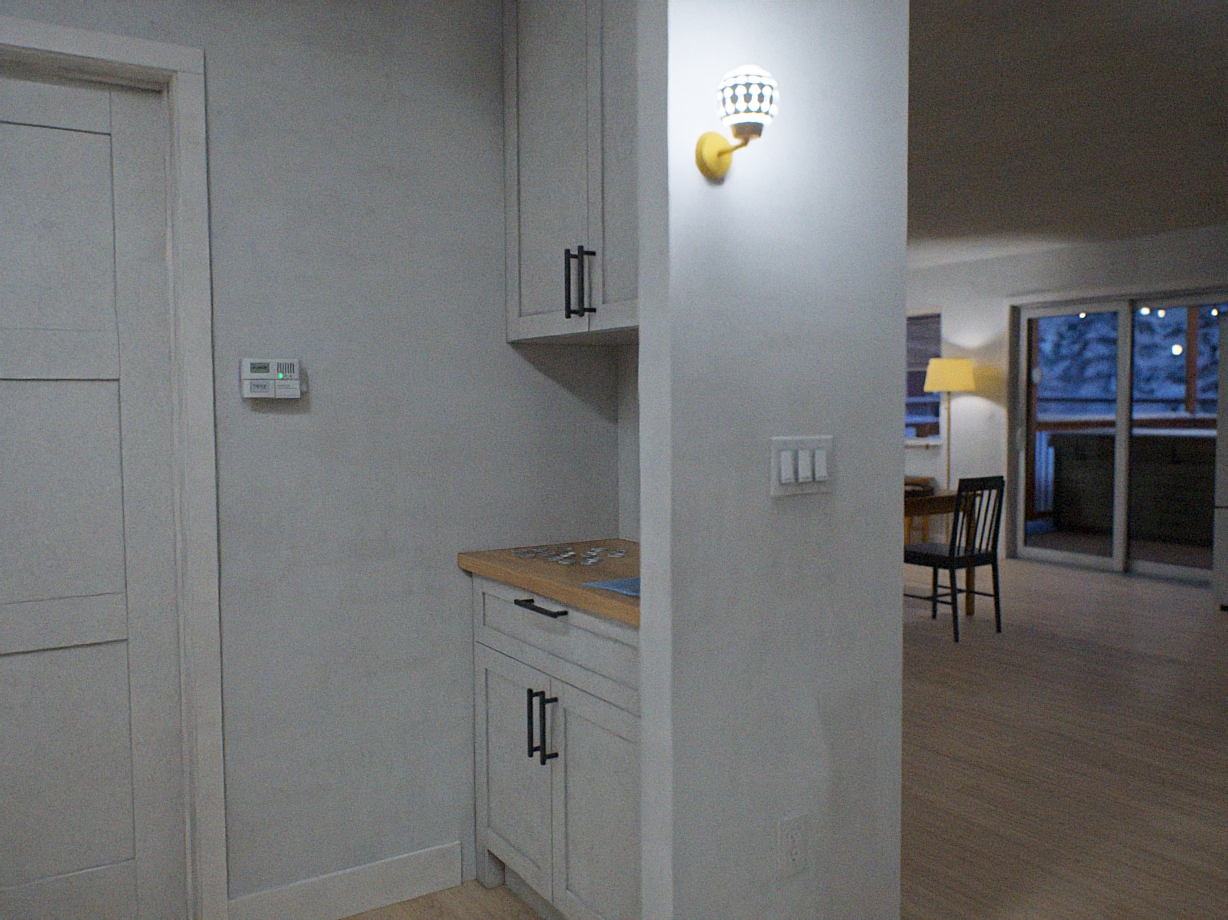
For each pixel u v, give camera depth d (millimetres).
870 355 2117
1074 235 7145
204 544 2344
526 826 2477
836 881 2131
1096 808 3217
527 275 2605
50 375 2269
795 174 1985
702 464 1894
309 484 2484
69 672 2324
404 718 2642
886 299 2135
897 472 2176
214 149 2334
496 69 2702
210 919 2388
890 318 2144
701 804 1928
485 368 2722
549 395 2830
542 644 2374
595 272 2311
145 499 2385
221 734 2383
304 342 2462
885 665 2182
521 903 2634
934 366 8229
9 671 2260
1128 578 7287
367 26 2511
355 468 2544
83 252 2302
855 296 2086
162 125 2359
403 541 2620
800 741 2058
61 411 2293
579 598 2162
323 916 2535
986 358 8312
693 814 1918
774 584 2002
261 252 2399
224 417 2371
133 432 2365
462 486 2702
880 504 2152
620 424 2946
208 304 2326
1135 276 7234
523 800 2486
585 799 2230
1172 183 5422
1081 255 7576
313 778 2521
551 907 2514
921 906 2604
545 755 2291
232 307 2370
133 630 2383
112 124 2313
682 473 1870
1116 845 2951
